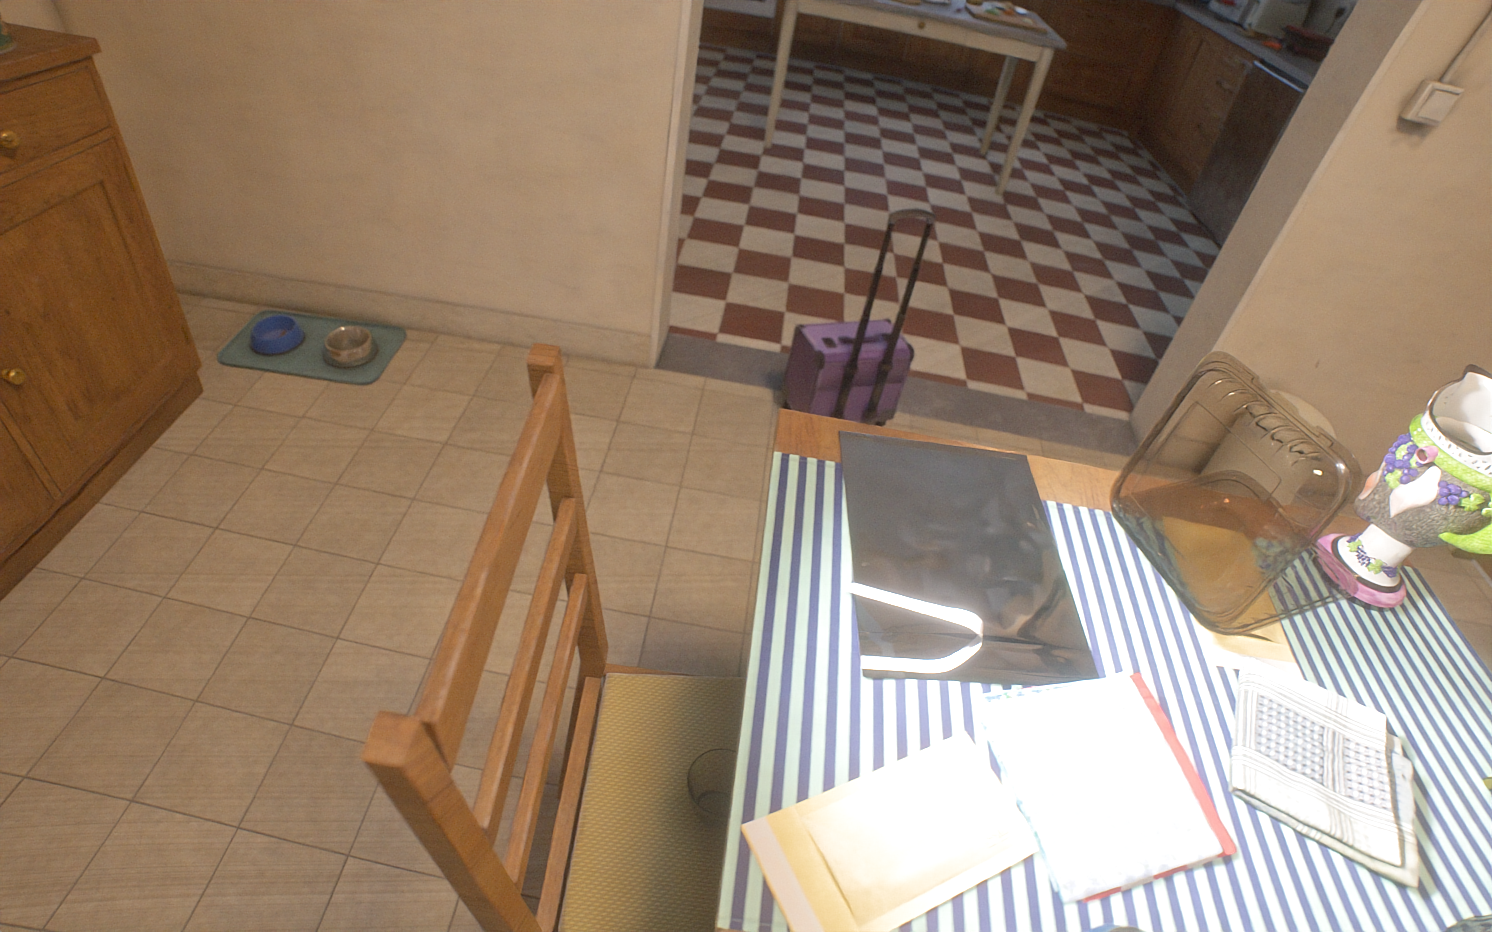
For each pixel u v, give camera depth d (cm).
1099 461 228.6
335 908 114.0
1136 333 293.1
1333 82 165.8
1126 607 83.2
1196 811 64.5
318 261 216.5
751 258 288.8
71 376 148.4
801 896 56.5
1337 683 78.8
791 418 99.2
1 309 130.6
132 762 124.5
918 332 266.9
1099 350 278.2
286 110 186.5
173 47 177.3
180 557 157.4
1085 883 59.0
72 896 108.4
